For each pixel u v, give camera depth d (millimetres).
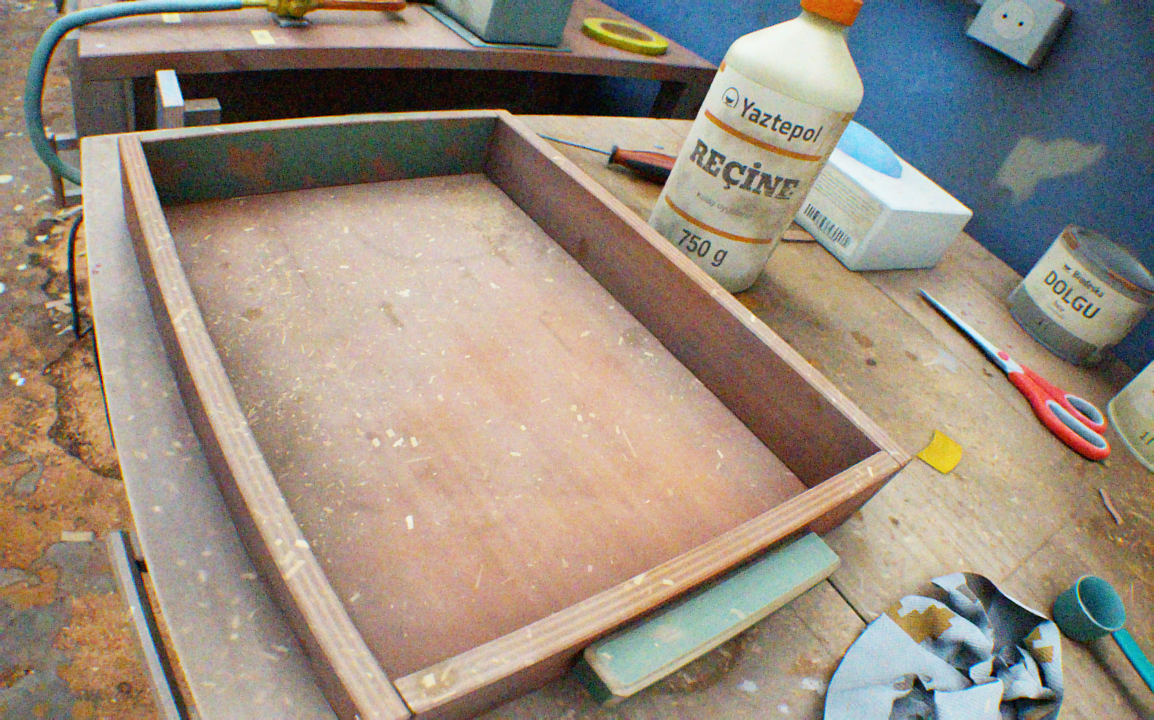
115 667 849
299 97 947
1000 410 470
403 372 331
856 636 292
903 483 381
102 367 291
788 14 882
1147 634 334
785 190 413
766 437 359
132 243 352
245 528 226
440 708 178
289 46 633
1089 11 579
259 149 385
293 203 412
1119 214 616
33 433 1088
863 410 423
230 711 200
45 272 1387
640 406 358
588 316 403
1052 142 655
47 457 1065
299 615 188
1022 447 443
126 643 883
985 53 685
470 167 489
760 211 423
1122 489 440
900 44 767
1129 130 584
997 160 714
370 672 174
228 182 389
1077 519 399
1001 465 420
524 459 312
